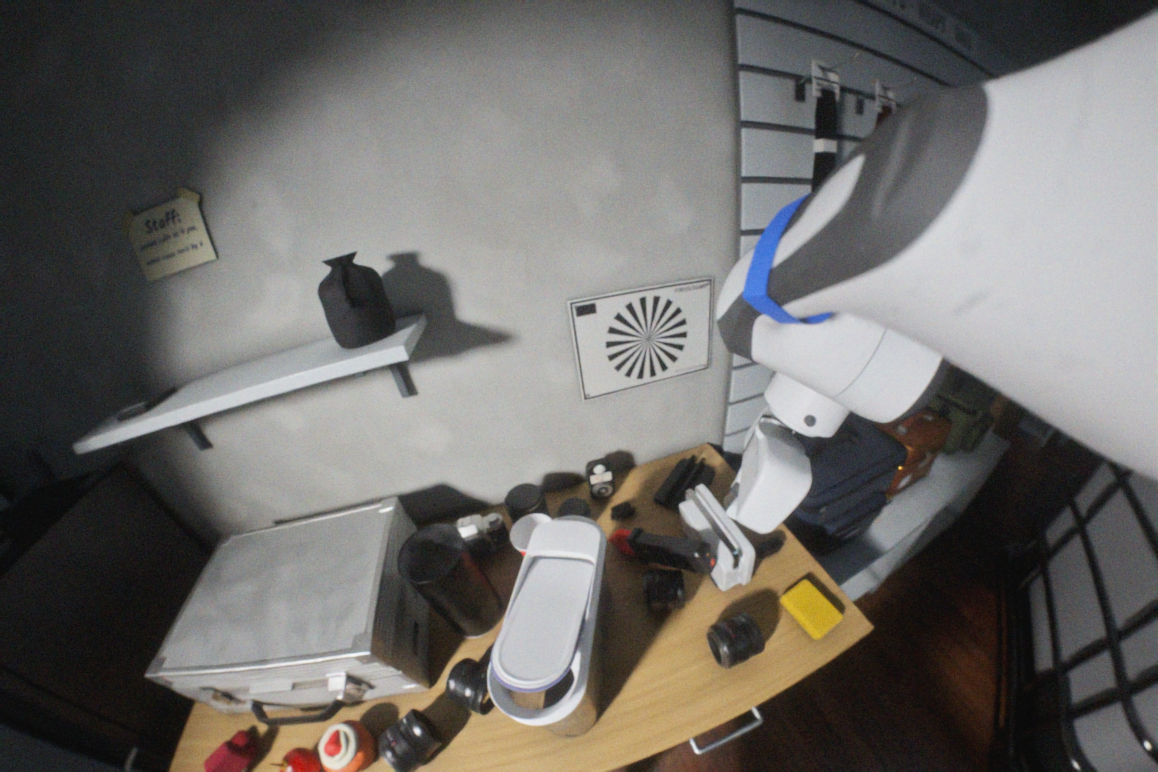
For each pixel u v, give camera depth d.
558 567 0.388
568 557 0.407
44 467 0.334
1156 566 0.302
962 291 0.056
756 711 0.387
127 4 0.160
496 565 0.605
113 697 0.220
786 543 0.569
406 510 0.684
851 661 0.865
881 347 0.184
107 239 0.282
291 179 0.365
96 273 0.291
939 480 0.851
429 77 0.364
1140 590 0.320
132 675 0.265
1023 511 1.111
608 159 0.490
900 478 0.800
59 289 0.267
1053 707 0.393
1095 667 0.345
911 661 0.798
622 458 0.795
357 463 0.598
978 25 0.493
